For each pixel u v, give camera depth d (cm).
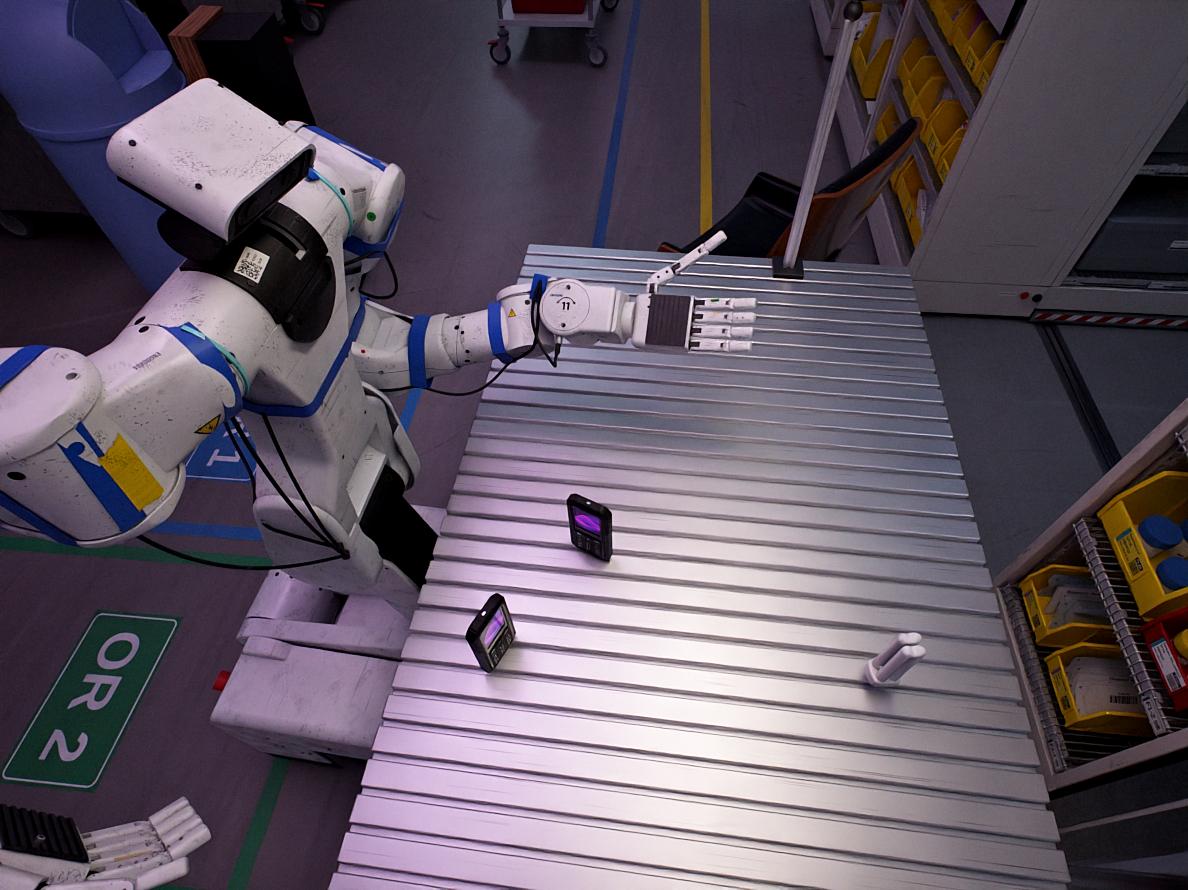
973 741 76.6
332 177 68.6
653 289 92.8
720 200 287.8
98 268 265.5
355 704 121.5
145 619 172.3
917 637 71.2
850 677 81.4
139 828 55.5
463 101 349.5
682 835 72.3
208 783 148.0
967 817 71.9
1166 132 185.7
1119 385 217.1
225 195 49.2
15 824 48.0
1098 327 234.3
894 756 75.8
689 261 91.3
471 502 98.2
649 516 96.2
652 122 331.9
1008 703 80.3
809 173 113.2
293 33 409.6
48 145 187.6
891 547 92.4
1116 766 113.9
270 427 70.7
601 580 90.0
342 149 76.3
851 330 119.8
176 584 178.5
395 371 96.9
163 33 303.0
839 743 77.4
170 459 53.9
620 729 78.1
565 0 353.9
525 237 273.5
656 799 73.5
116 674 163.5
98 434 47.4
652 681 81.5
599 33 401.5
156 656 166.2
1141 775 107.9
